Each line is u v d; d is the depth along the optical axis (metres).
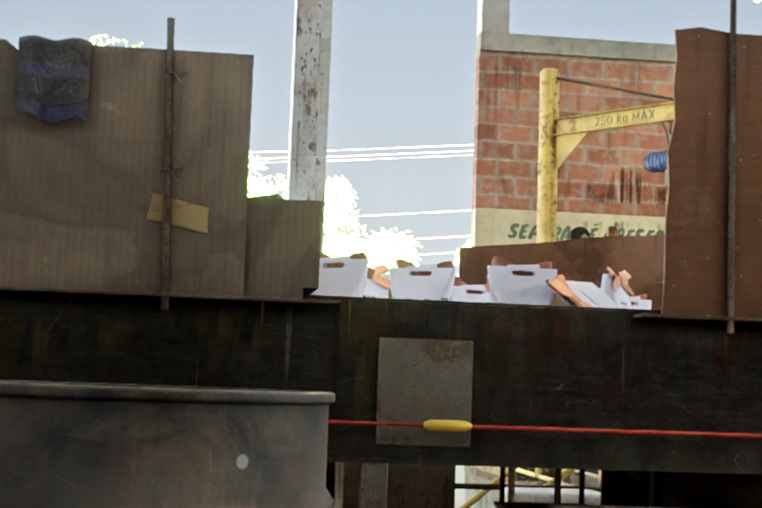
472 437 2.424
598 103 12.574
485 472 11.241
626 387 2.468
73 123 2.343
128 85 2.356
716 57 2.481
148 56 2.362
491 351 2.445
